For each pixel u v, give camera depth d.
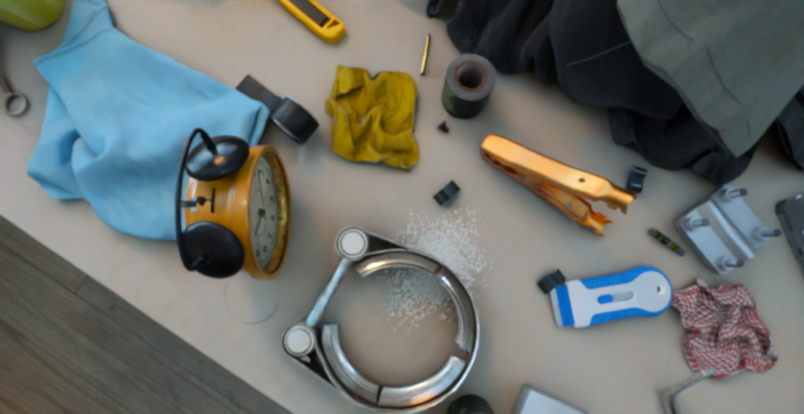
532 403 0.381
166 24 0.447
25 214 0.421
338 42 0.447
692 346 0.404
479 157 0.433
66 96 0.415
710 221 0.411
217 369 1.201
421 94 0.441
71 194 0.415
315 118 0.436
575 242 0.424
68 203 0.423
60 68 0.428
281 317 0.412
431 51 0.447
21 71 0.439
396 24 0.450
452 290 0.387
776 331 0.415
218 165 0.297
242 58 0.443
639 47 0.294
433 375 0.399
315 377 0.405
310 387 0.404
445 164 0.432
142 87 0.431
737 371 0.400
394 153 0.430
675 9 0.272
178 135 0.402
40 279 1.226
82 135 0.402
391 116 0.429
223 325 0.410
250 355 0.407
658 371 0.409
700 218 0.414
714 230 0.412
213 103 0.432
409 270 0.419
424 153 0.433
